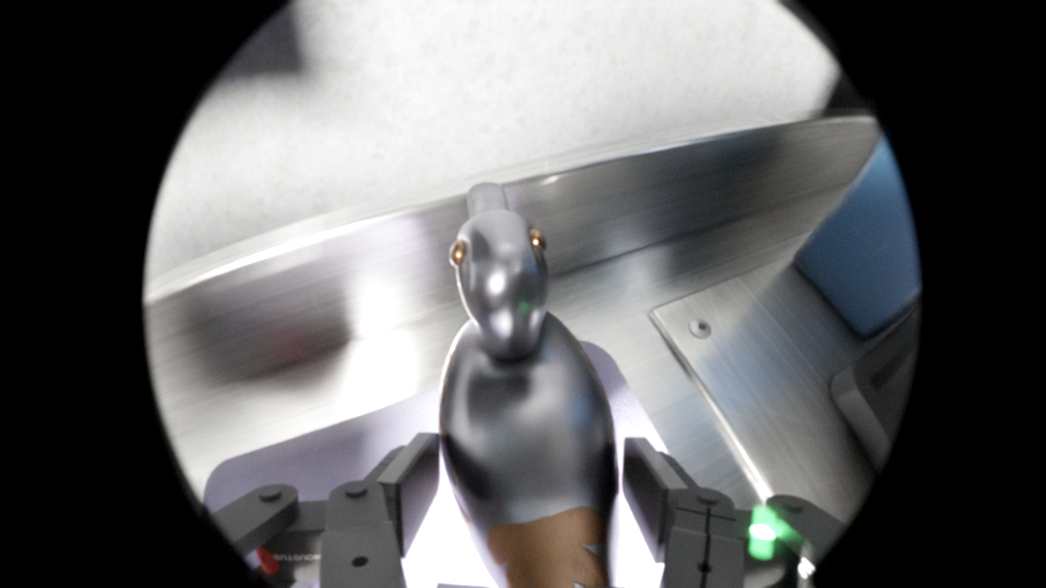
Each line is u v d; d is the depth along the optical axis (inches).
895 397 6.51
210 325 5.73
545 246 3.74
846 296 7.67
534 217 6.98
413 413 6.94
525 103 6.29
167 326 5.23
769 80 7.89
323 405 7.10
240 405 7.02
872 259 6.75
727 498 2.82
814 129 8.14
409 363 7.68
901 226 5.79
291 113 4.80
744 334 7.82
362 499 2.72
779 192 10.16
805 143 8.51
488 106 6.06
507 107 6.22
